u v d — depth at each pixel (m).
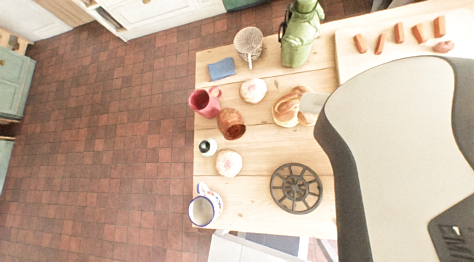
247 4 1.701
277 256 0.532
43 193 2.065
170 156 1.658
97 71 2.226
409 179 0.064
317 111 0.256
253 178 0.529
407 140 0.074
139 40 2.112
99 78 2.187
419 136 0.072
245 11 1.742
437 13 0.455
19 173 2.272
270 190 0.490
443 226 0.051
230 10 1.763
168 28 2.005
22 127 2.459
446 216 0.052
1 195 2.289
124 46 2.170
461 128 0.065
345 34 0.514
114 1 1.613
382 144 0.080
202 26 1.866
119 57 2.156
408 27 0.469
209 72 0.635
